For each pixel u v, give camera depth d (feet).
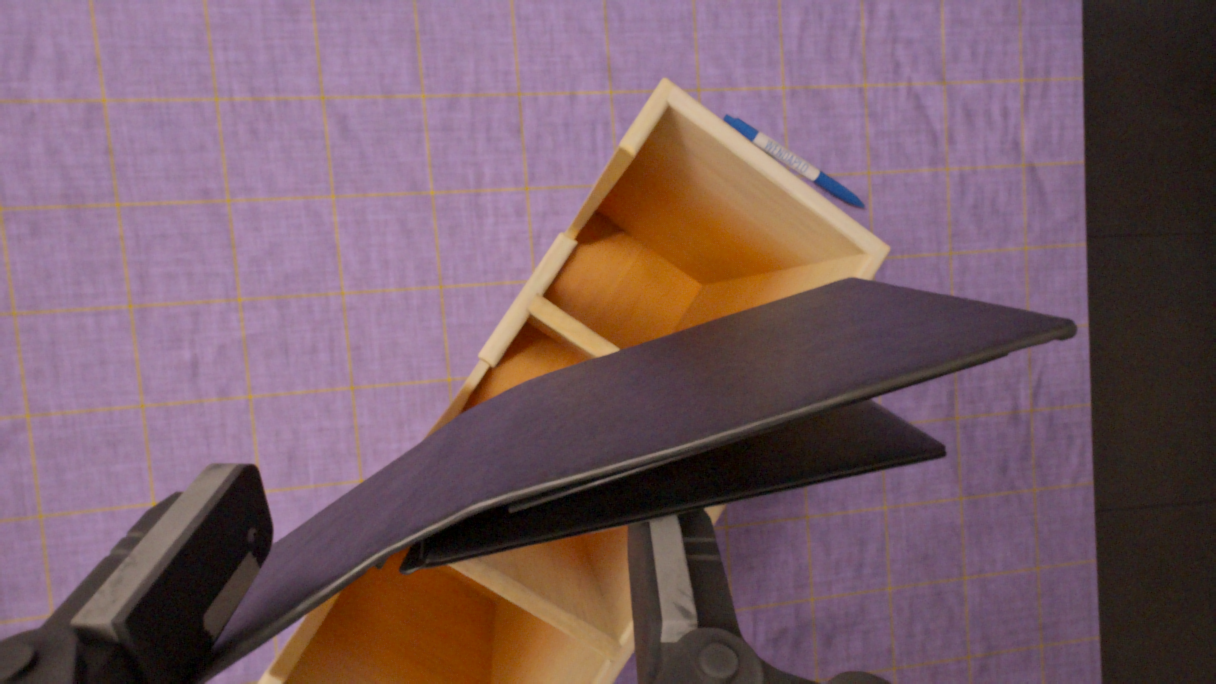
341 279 1.559
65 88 1.453
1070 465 1.886
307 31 1.521
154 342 1.504
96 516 1.504
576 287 1.602
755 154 0.851
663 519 0.352
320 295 1.553
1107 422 4.588
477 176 1.595
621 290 1.619
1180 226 4.597
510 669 1.193
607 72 1.630
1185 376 4.663
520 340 1.587
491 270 1.611
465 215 1.595
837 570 1.792
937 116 1.771
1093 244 4.502
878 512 1.802
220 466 0.377
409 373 1.593
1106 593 4.653
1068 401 1.875
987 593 1.866
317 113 1.533
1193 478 4.715
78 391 1.486
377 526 0.362
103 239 1.478
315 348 1.557
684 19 1.653
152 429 1.512
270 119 1.518
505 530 0.338
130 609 0.286
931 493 1.824
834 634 1.800
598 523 0.325
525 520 0.345
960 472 1.834
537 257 1.626
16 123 1.442
